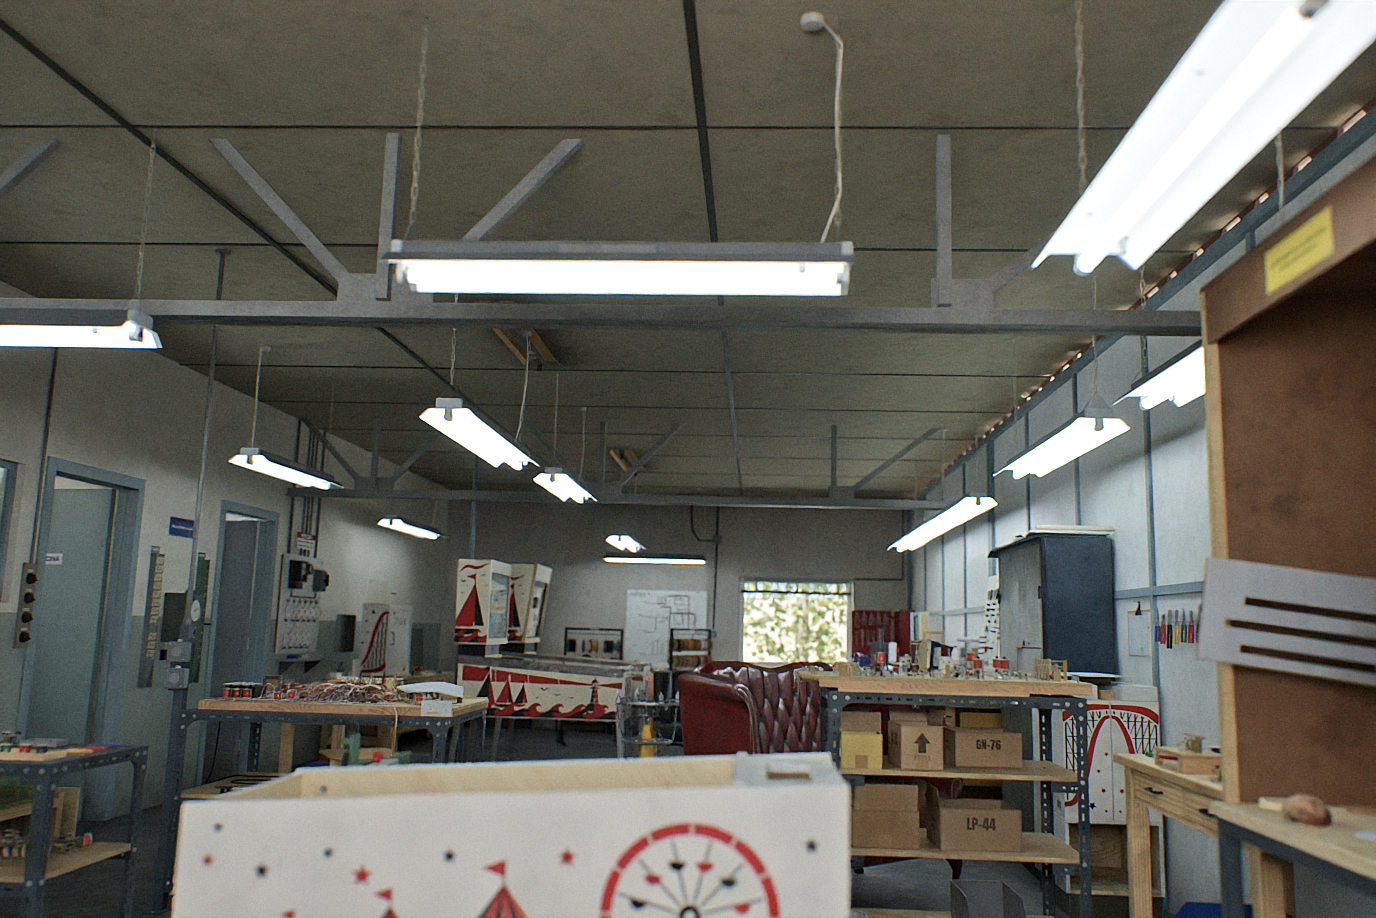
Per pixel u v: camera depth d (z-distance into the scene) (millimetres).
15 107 3805
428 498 9311
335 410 9146
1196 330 3691
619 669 8611
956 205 4438
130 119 3873
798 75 3436
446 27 3218
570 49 3321
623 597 13974
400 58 3402
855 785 4093
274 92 3644
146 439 7226
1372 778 2803
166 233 5018
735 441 10073
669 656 12333
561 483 7734
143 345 3940
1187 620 4935
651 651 13717
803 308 3781
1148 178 2309
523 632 10010
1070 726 5200
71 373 6428
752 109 3668
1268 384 2972
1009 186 4237
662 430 9645
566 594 14019
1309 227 2427
